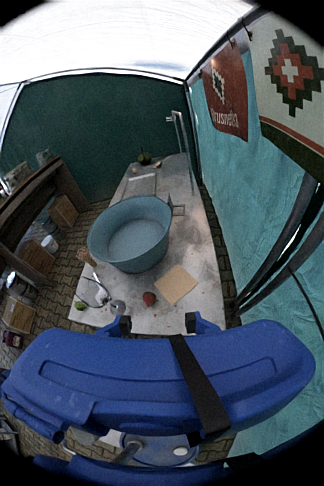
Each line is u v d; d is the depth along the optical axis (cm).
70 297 151.3
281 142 22.5
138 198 67.1
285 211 37.4
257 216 63.7
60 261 199.1
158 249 50.2
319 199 20.0
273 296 48.6
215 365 5.5
